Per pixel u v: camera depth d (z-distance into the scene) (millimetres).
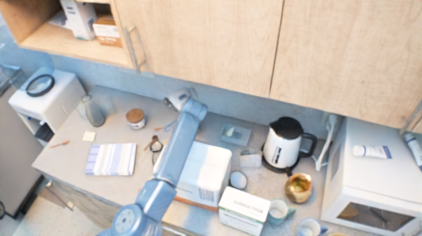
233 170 1233
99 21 930
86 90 1746
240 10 627
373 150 917
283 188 1166
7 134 1705
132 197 1163
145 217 737
